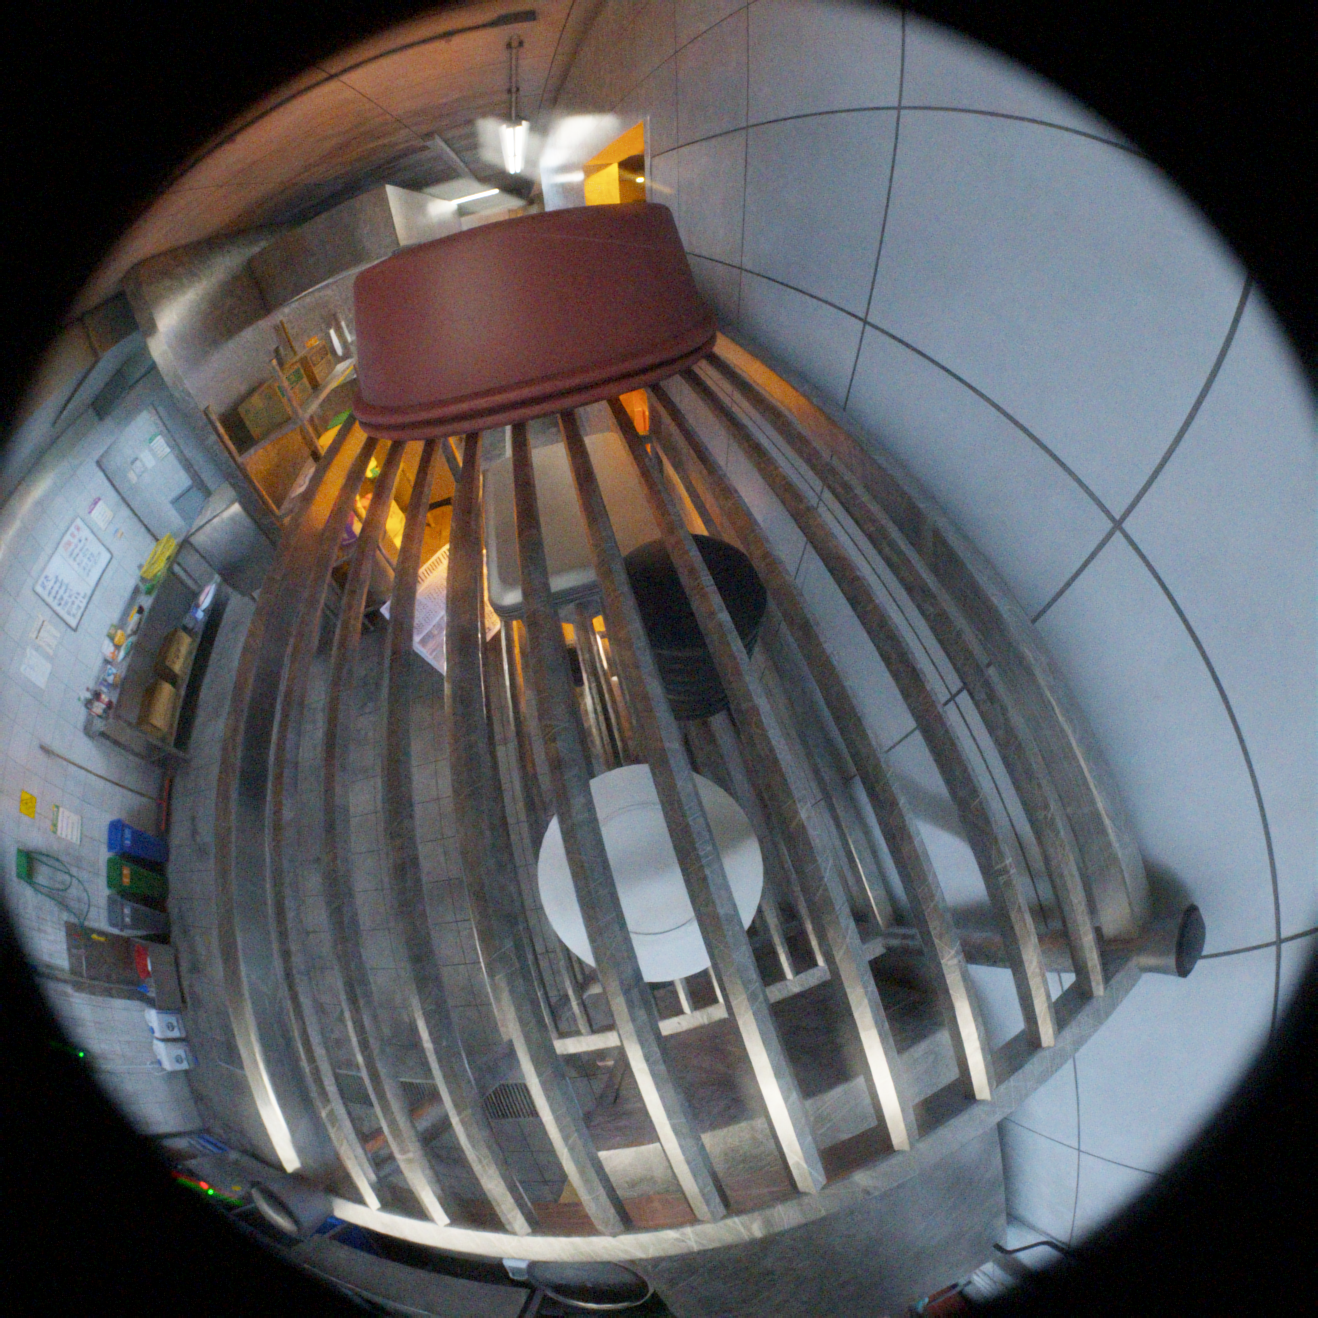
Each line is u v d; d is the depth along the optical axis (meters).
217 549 1.336
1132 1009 0.100
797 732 0.567
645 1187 0.182
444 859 1.687
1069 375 0.117
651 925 0.389
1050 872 0.135
